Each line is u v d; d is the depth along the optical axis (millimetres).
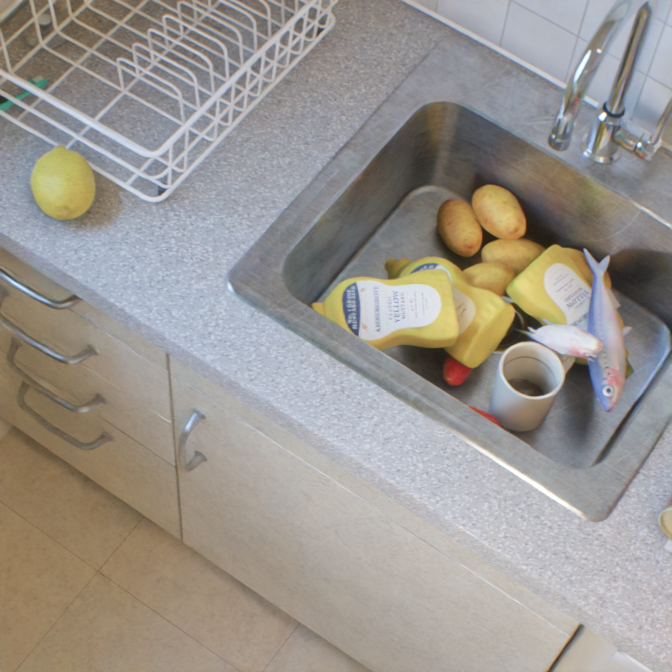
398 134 1787
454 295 1778
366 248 1902
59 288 1845
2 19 1872
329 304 1724
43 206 1674
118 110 1786
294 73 1814
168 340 1653
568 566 1535
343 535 1898
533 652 1803
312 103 1793
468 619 1854
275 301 1666
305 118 1782
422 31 1848
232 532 2167
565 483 1574
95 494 2561
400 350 1838
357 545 1895
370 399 1617
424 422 1606
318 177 1739
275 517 2004
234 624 2463
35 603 2475
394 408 1613
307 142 1766
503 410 1760
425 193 1941
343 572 2006
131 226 1712
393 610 2000
